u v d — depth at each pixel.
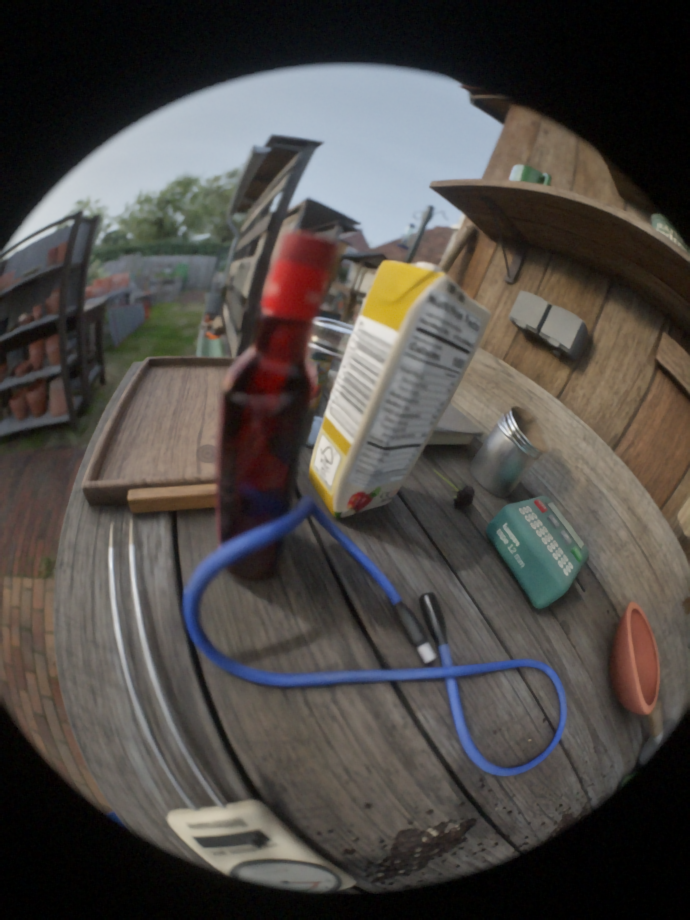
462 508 0.292
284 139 0.462
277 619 0.139
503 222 0.264
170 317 3.545
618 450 0.265
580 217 0.103
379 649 0.144
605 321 0.231
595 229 0.101
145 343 2.391
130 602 0.106
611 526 0.264
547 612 0.202
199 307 4.787
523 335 0.392
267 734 0.084
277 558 0.138
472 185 0.193
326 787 0.065
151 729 0.058
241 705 0.093
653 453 0.201
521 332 0.394
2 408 0.573
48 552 0.575
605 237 0.097
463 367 0.151
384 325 0.130
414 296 0.111
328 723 0.099
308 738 0.089
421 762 0.084
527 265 0.325
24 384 0.787
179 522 0.161
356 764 0.080
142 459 0.177
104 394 1.469
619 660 0.121
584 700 0.113
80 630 0.074
